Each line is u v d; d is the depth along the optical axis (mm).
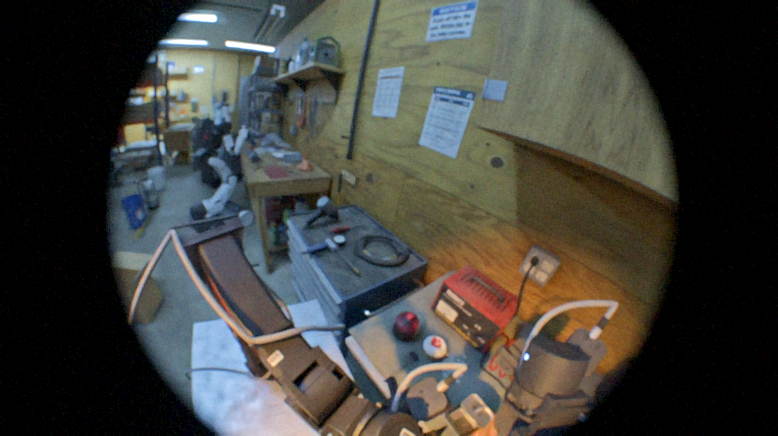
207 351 372
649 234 354
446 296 610
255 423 273
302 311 587
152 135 4460
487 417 292
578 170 502
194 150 2798
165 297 1095
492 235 757
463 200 840
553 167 560
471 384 443
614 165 250
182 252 168
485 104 414
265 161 1754
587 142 279
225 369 349
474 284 619
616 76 212
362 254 918
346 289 739
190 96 5115
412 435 146
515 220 682
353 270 822
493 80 387
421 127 940
